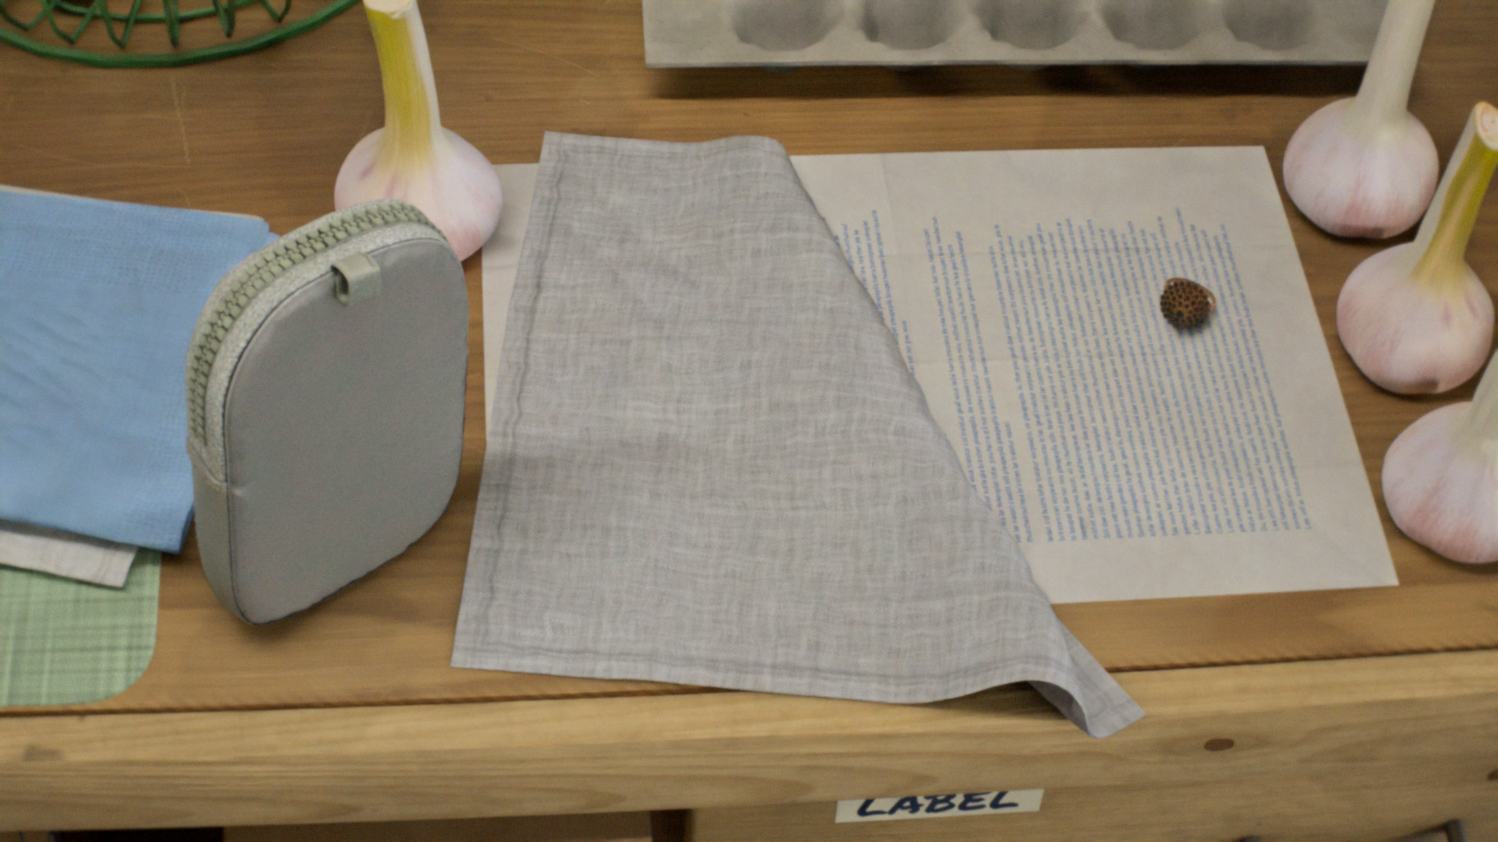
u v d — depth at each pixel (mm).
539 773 789
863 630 810
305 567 782
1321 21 987
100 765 768
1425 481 825
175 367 854
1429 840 911
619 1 1008
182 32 986
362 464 772
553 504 837
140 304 872
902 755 799
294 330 709
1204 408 880
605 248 914
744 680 796
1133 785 860
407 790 791
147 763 769
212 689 785
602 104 968
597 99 969
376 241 720
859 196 940
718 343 874
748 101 972
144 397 843
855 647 806
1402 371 872
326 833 1105
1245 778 864
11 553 804
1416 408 885
